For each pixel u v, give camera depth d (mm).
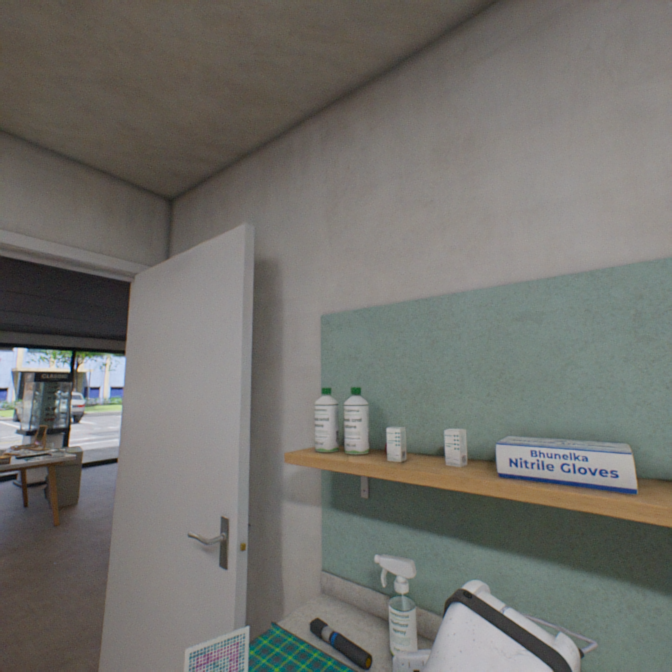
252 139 1518
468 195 983
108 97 1297
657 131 755
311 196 1347
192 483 1287
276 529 1274
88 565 3134
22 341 6441
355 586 1041
